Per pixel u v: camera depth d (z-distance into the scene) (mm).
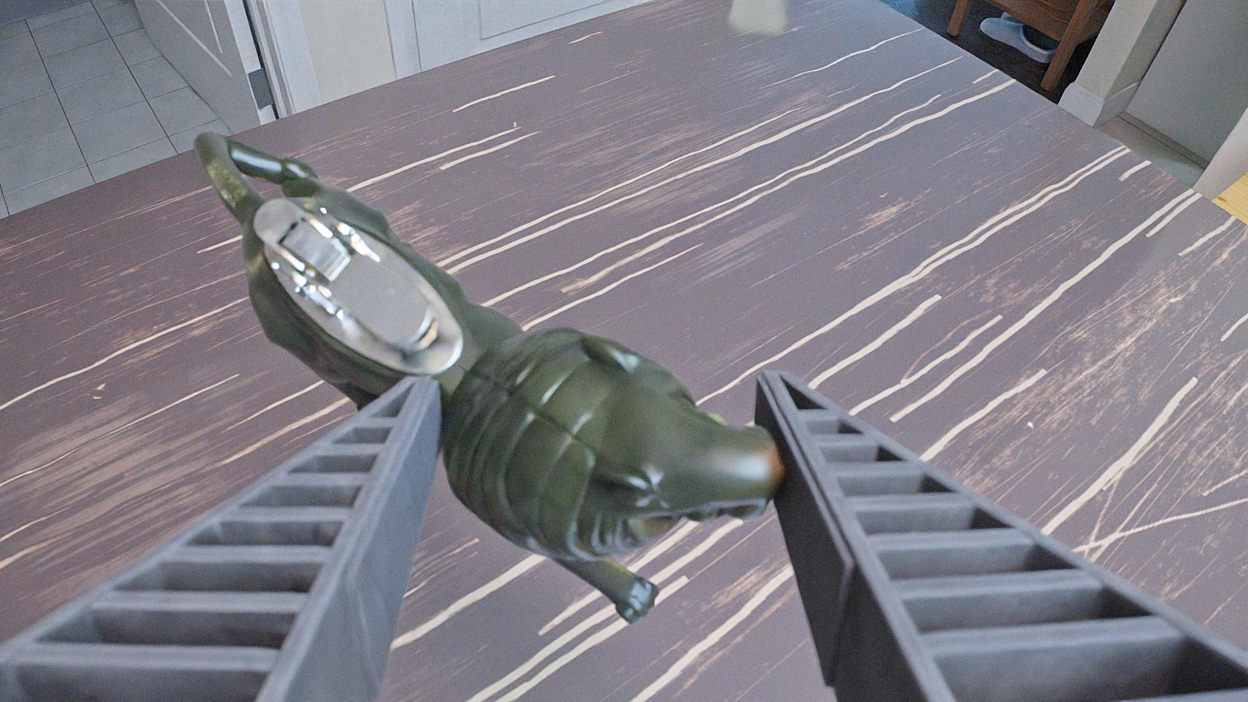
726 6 784
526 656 369
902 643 70
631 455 105
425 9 1680
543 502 110
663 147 627
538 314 507
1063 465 456
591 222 565
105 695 68
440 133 622
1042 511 435
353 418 113
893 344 509
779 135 647
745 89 688
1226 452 468
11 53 2213
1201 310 548
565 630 379
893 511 91
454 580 391
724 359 492
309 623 72
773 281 538
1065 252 578
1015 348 513
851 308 527
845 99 688
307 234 122
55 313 483
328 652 75
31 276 502
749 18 771
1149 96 2269
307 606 75
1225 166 1052
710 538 414
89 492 407
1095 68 2176
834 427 114
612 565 162
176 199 557
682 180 602
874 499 93
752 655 376
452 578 392
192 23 1802
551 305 512
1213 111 2141
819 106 679
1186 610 400
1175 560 419
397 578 99
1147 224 606
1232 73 2059
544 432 109
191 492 411
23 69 2160
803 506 100
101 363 461
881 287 541
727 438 104
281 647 77
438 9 1699
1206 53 2091
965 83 721
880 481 99
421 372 129
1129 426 477
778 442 114
